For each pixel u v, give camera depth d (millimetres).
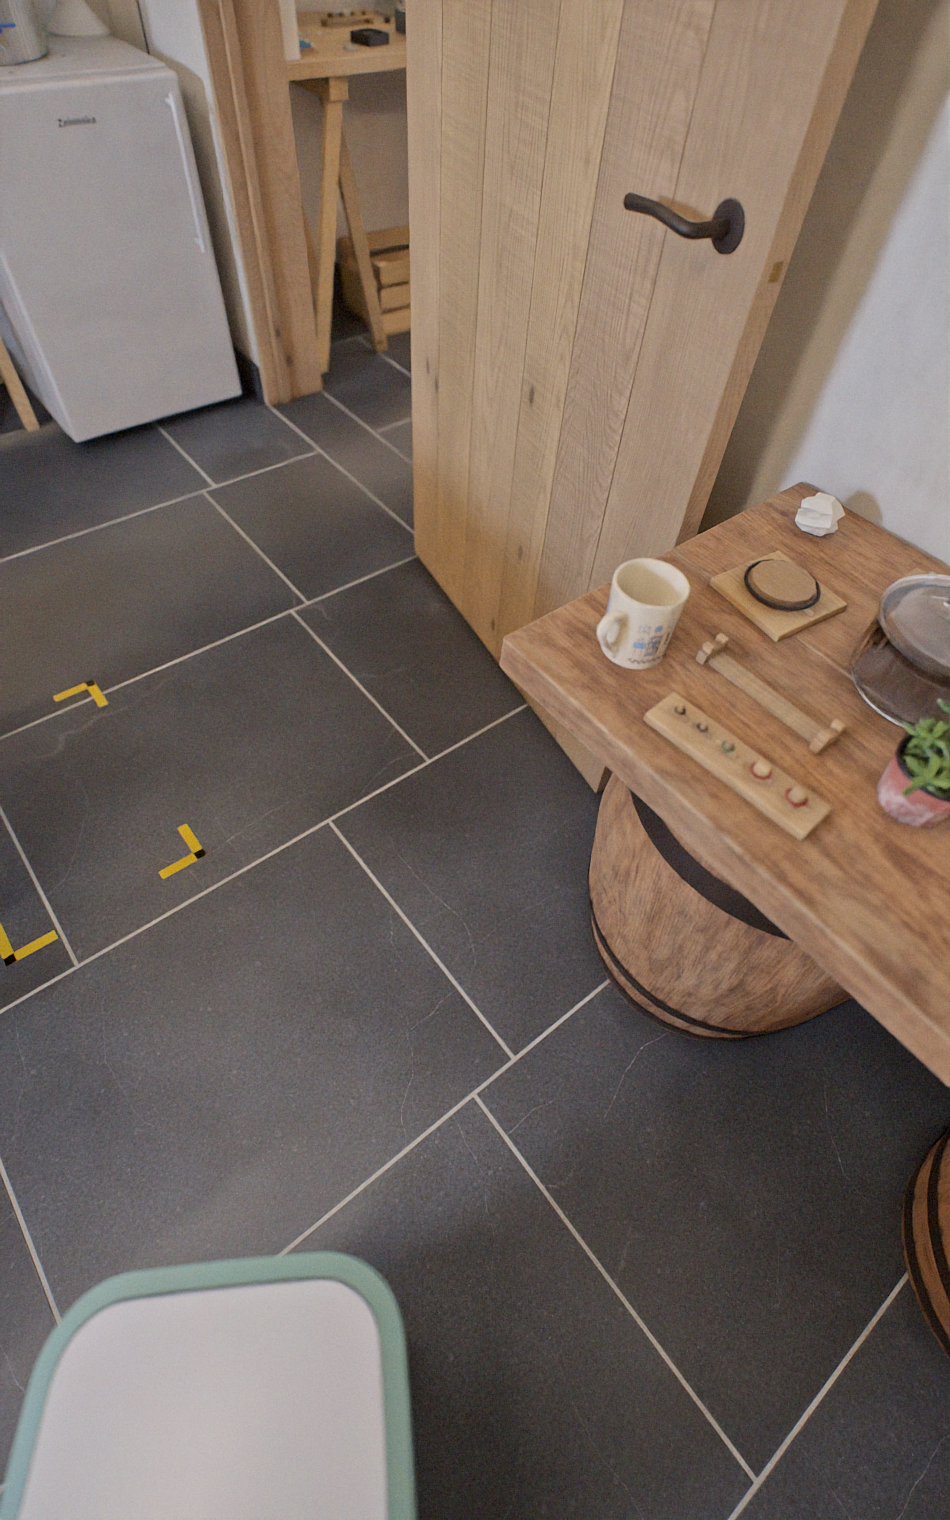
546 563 1451
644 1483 966
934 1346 1070
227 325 2300
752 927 914
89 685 1727
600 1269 1104
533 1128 1213
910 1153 1223
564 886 1483
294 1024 1291
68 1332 570
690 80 807
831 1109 1257
